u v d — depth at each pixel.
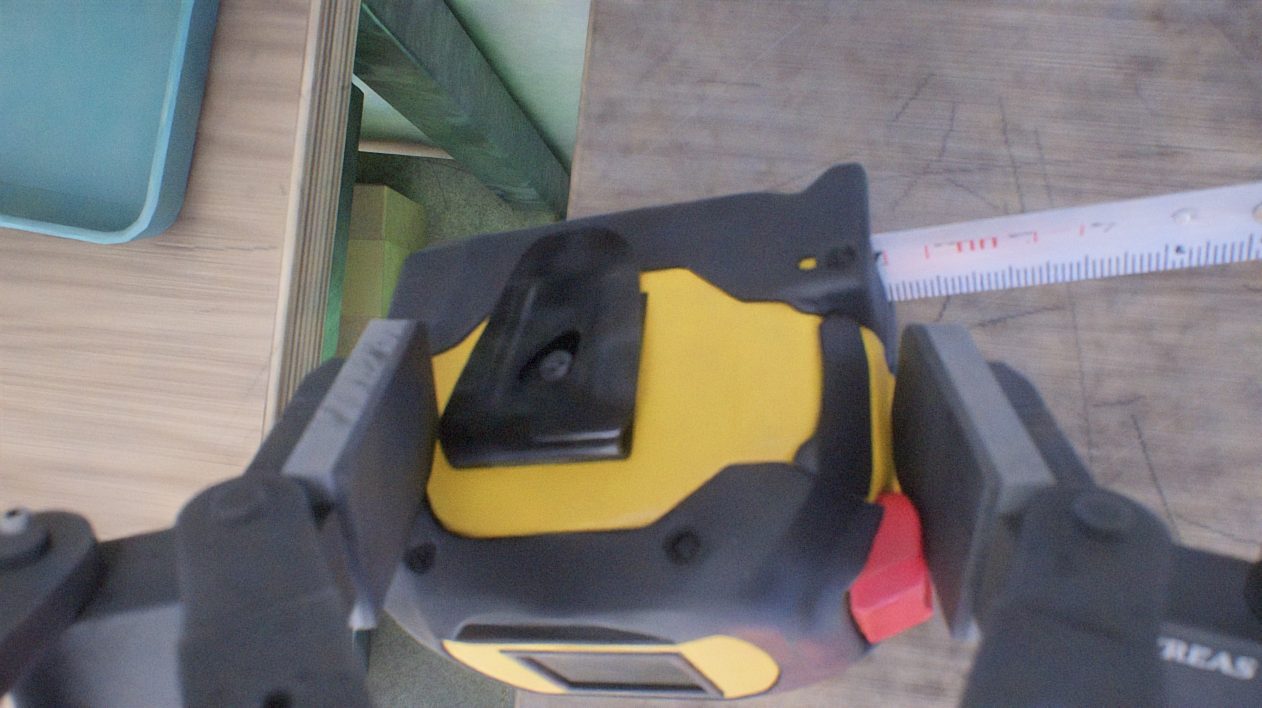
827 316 0.125
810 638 0.113
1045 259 0.134
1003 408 0.105
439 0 0.363
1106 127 0.213
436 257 0.155
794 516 0.111
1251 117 0.210
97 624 0.085
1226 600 0.084
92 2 0.256
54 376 0.259
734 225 0.136
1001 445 0.099
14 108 0.258
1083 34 0.214
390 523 0.113
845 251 0.128
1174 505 0.211
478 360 0.135
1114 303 0.212
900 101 0.218
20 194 0.256
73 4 0.257
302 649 0.068
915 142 0.217
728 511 0.113
